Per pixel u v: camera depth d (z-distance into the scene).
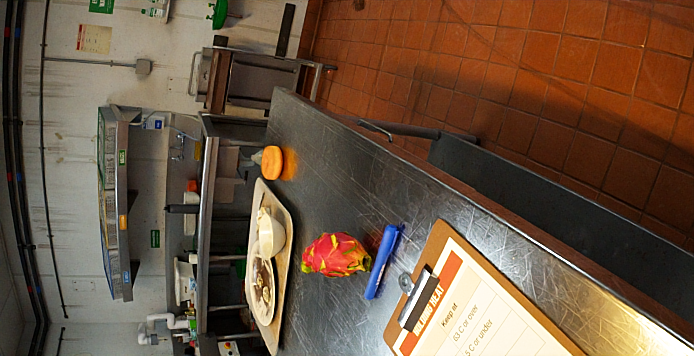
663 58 0.792
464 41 1.537
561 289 0.287
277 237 0.859
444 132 1.310
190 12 2.490
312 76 3.027
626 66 0.903
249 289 1.188
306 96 3.120
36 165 2.292
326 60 2.803
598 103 0.997
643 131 0.863
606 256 0.755
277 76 2.869
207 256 2.498
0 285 2.144
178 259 3.198
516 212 1.016
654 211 0.825
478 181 1.155
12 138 2.120
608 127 0.968
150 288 3.183
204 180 2.271
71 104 2.294
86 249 2.737
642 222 0.858
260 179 1.056
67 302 2.788
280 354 0.932
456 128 1.584
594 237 0.789
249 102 2.844
